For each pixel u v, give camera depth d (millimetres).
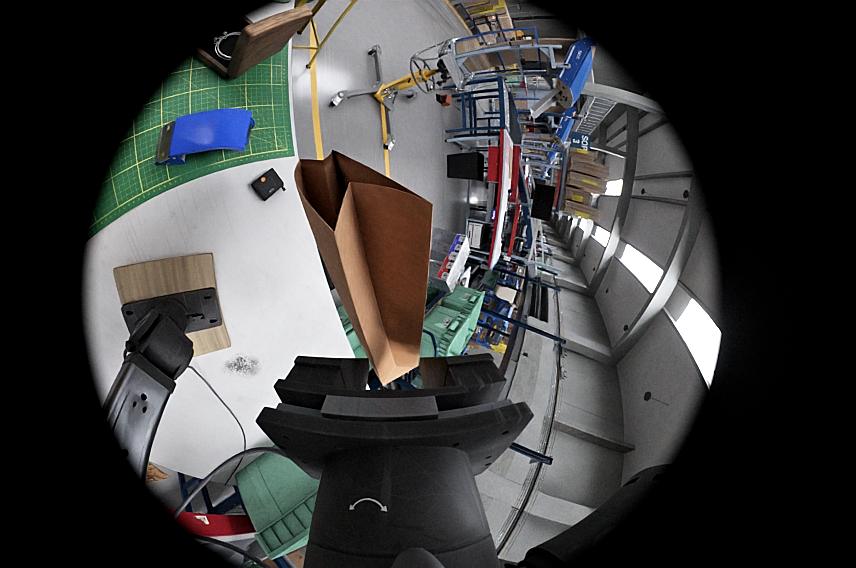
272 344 339
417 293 75
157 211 89
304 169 85
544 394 5440
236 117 95
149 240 90
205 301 186
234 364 265
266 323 316
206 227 170
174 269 135
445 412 54
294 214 295
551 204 1792
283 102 163
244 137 120
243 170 183
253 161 188
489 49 769
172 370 84
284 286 331
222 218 188
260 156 192
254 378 311
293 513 196
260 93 123
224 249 209
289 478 292
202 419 192
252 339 295
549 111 2049
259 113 146
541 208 1924
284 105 168
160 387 59
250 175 197
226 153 144
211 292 193
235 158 161
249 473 264
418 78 696
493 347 6181
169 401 128
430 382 111
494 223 2100
